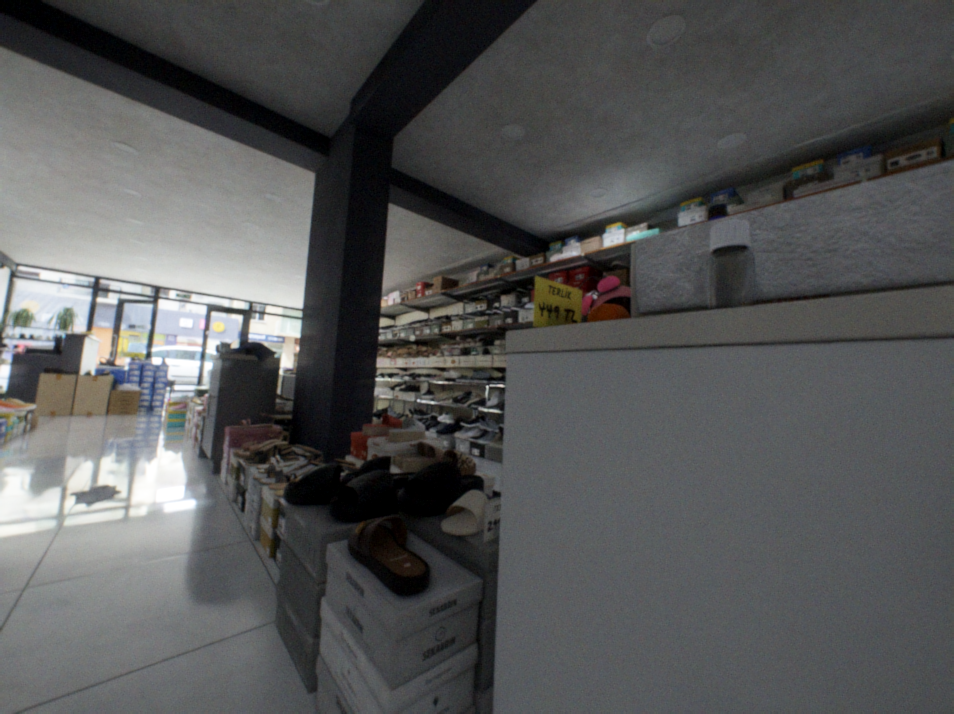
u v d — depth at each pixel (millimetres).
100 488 1969
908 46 1788
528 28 1793
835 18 1674
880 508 244
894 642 233
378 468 1107
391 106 2148
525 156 2796
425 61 1834
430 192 3278
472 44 1729
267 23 1834
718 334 321
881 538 242
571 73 2037
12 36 1809
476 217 3642
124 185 3560
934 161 1937
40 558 1279
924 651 224
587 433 410
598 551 387
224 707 749
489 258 5116
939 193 283
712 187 3088
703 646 309
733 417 310
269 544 1369
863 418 253
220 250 5350
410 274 6087
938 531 225
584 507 404
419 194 3198
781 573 277
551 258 3929
